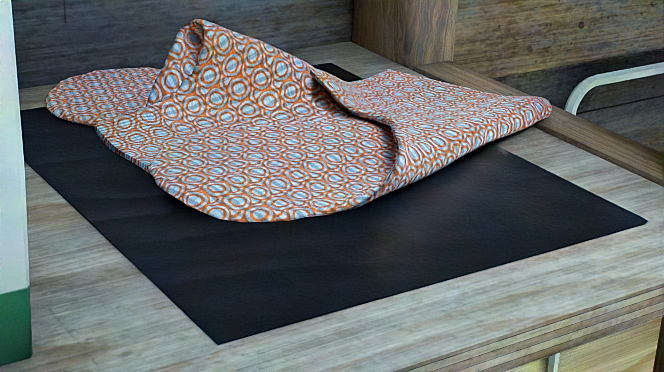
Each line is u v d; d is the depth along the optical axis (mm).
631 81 977
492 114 622
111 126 595
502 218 537
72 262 480
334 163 571
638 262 504
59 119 626
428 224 527
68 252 488
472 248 507
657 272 496
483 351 439
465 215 538
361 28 779
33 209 524
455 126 598
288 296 460
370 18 769
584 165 603
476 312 457
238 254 491
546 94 927
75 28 685
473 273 487
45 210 524
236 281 470
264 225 518
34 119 625
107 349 420
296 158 570
